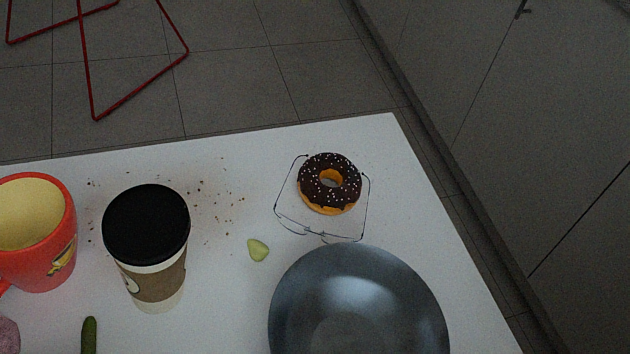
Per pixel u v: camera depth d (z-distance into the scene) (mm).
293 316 619
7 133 1694
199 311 632
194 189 746
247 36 2233
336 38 2330
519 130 1450
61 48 1995
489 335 674
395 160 849
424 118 2042
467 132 1686
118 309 617
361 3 2450
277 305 591
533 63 1365
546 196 1385
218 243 696
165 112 1869
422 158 1932
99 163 748
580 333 1335
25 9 2108
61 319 599
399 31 2023
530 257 1478
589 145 1228
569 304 1358
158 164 765
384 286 658
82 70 1937
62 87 1865
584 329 1320
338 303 656
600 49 1163
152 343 598
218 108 1926
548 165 1363
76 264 644
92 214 693
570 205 1309
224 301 645
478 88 1600
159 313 617
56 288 621
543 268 1433
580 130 1247
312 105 2020
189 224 543
